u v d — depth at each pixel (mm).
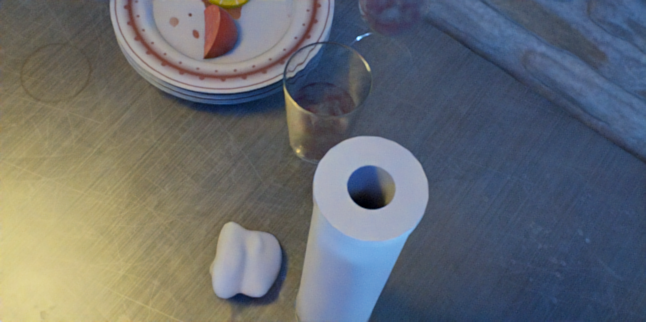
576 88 755
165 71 723
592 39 702
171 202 709
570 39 718
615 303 698
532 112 780
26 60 762
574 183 749
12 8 787
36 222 690
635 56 686
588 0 674
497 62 812
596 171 757
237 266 653
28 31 777
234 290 652
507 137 765
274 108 759
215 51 740
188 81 720
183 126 743
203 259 687
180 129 742
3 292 660
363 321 633
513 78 796
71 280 670
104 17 791
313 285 562
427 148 753
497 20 766
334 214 447
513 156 757
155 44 737
